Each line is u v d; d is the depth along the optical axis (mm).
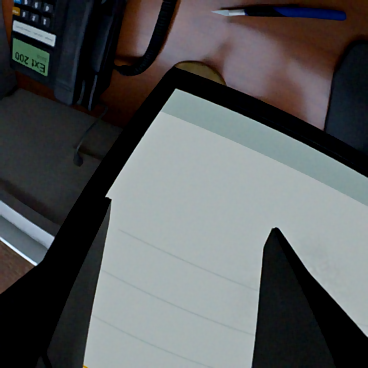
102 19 264
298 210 176
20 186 391
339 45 224
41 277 65
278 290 100
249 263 157
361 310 147
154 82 360
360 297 151
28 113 472
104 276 144
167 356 128
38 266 68
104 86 373
